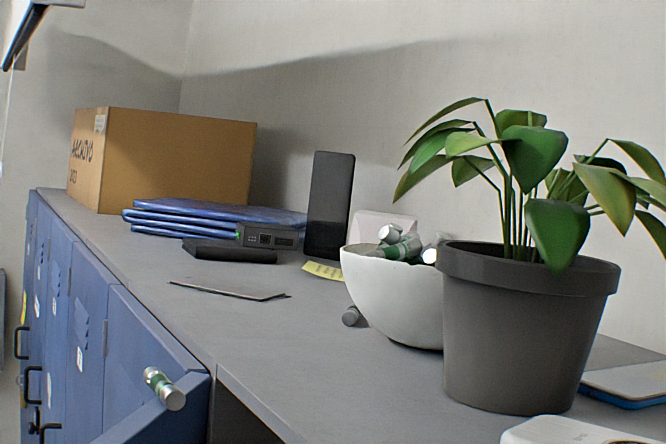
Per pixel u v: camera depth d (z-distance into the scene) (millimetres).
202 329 632
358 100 1367
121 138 1435
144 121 1451
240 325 666
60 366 1160
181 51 2410
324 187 1175
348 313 715
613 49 831
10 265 2253
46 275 1390
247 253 1038
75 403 1008
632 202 432
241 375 516
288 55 1664
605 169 456
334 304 818
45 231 1450
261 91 1790
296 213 1349
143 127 1452
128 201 1457
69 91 2271
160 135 1470
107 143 1423
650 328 761
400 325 619
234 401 549
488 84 1039
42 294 1444
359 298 638
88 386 911
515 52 990
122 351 734
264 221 1166
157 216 1202
